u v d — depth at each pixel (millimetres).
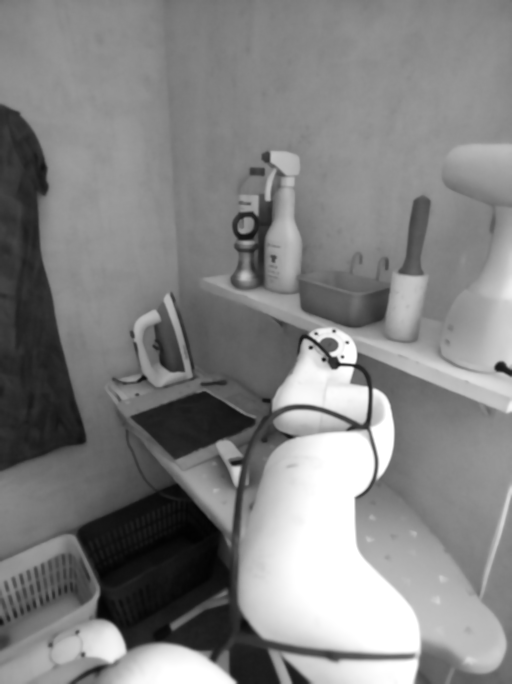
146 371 1285
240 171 1106
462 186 545
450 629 607
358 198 838
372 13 730
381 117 760
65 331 1333
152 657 244
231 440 1011
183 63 1197
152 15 1202
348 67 790
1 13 1006
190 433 1026
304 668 276
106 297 1379
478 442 756
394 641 276
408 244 624
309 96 876
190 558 1511
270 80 951
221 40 1049
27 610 1518
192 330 1523
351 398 507
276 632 268
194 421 1075
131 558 1711
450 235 711
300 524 291
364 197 827
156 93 1275
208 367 1491
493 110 620
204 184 1251
